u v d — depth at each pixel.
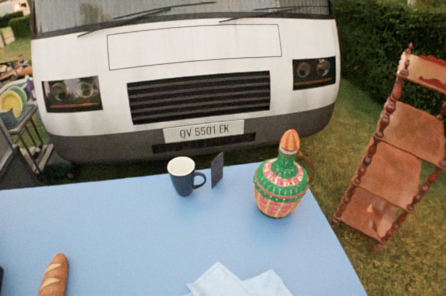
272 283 0.540
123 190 0.806
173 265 0.597
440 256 1.351
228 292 0.529
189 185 0.746
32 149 1.832
